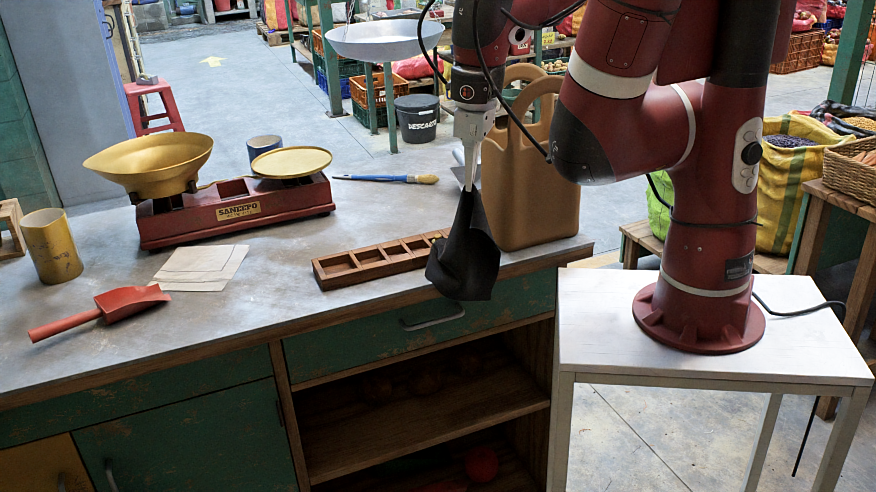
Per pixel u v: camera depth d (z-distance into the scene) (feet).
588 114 2.738
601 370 3.249
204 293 3.912
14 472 3.608
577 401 6.987
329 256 4.056
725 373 3.143
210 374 3.814
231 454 4.120
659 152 2.981
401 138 14.653
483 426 4.895
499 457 5.974
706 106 2.967
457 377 5.333
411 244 4.178
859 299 5.835
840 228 6.494
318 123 15.941
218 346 3.534
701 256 3.170
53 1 10.796
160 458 3.934
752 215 3.112
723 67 2.829
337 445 4.738
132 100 13.882
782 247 6.833
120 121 12.017
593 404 6.933
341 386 5.308
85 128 11.839
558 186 4.080
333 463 4.588
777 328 3.409
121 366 3.367
